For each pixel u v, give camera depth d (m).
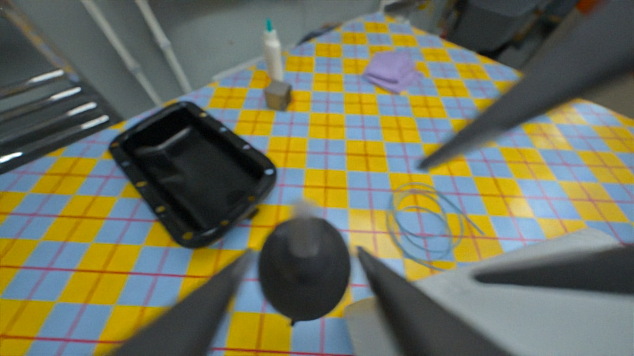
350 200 0.402
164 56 0.650
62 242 0.352
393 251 0.353
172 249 0.349
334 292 0.125
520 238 0.369
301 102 0.547
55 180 0.414
